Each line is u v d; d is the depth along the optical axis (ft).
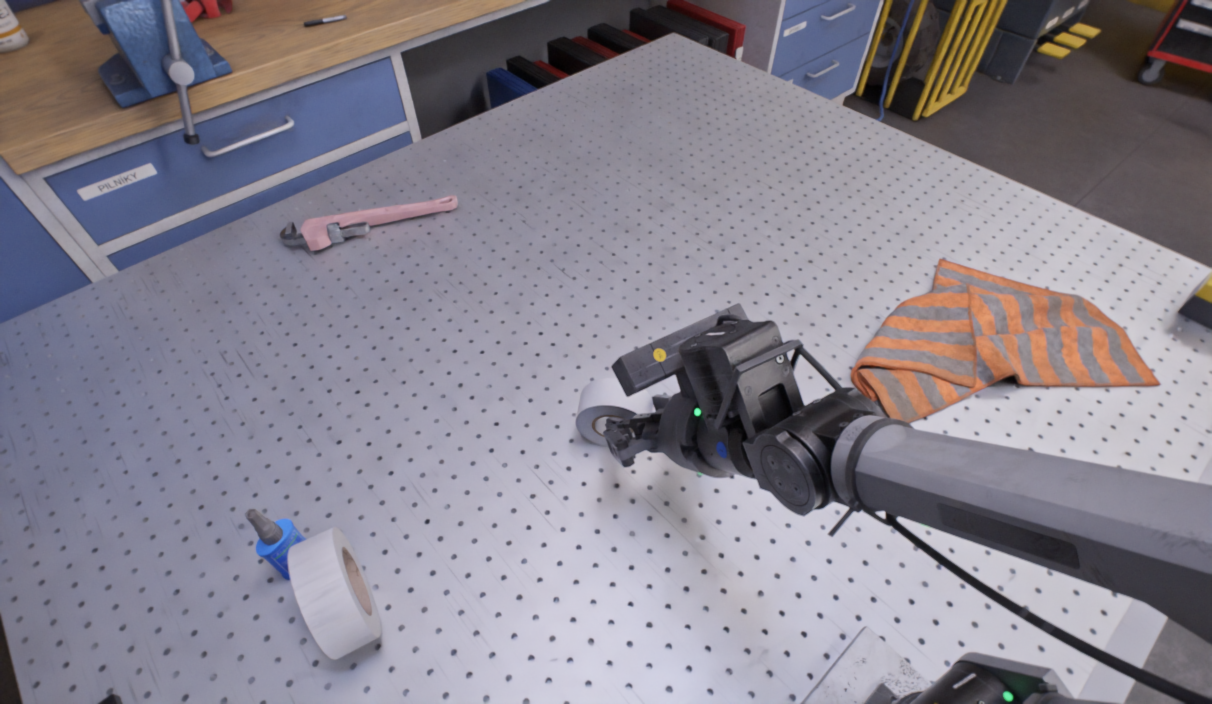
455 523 2.077
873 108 9.006
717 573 1.957
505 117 3.753
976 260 2.875
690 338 1.555
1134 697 4.094
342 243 3.017
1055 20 8.946
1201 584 0.659
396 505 2.122
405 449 2.264
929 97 9.156
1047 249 2.919
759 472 1.346
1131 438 2.249
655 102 3.842
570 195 3.235
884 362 2.392
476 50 6.529
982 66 9.586
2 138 3.004
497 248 2.973
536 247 2.973
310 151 4.037
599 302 2.730
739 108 3.783
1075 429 2.277
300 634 1.854
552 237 3.019
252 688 1.761
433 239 3.024
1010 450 0.947
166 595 1.933
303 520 2.090
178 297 2.794
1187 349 2.515
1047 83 9.433
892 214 3.101
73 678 1.782
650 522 2.070
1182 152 8.202
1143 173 7.899
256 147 3.798
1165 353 2.503
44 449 2.285
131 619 1.888
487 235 3.036
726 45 6.425
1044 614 1.860
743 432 1.457
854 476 1.108
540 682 1.763
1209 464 2.187
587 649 1.818
